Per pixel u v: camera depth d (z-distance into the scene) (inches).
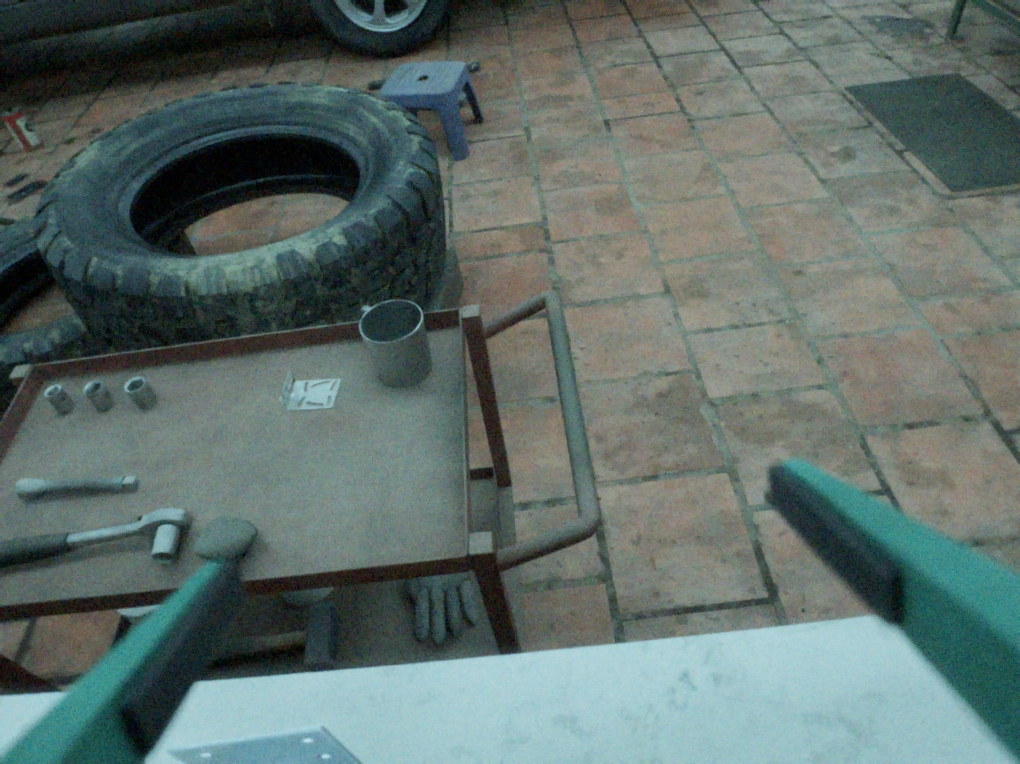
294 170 75.62
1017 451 50.63
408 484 30.40
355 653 40.17
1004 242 66.79
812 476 3.66
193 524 30.18
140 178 60.54
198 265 47.84
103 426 35.00
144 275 47.15
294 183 75.76
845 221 71.72
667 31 111.09
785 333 61.56
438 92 83.86
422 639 39.88
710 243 71.59
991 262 64.99
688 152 84.44
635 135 88.73
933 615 2.58
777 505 3.89
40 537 29.08
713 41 106.55
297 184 70.68
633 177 81.89
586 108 95.36
